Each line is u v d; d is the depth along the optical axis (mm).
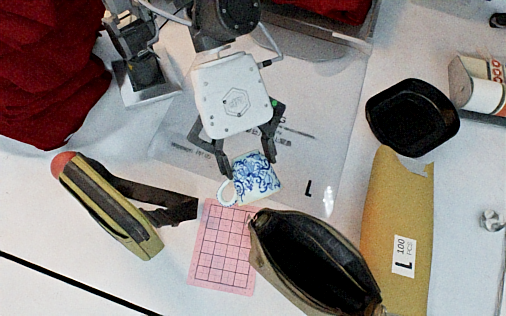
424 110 902
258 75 501
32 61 713
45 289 686
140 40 750
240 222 757
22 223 736
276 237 741
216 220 756
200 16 443
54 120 795
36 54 720
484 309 710
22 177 778
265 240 736
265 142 547
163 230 745
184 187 787
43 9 661
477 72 910
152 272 708
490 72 913
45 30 682
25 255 710
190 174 800
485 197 812
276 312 689
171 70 892
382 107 900
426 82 896
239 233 747
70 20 745
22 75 704
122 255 719
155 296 690
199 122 513
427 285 657
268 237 739
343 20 1001
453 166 841
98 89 844
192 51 948
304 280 708
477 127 891
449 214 790
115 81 896
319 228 607
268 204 780
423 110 902
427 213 703
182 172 801
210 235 742
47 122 791
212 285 701
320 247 624
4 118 736
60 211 751
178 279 705
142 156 813
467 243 765
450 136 832
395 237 673
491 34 1028
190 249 731
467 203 804
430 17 1045
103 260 714
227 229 749
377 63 962
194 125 514
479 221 787
